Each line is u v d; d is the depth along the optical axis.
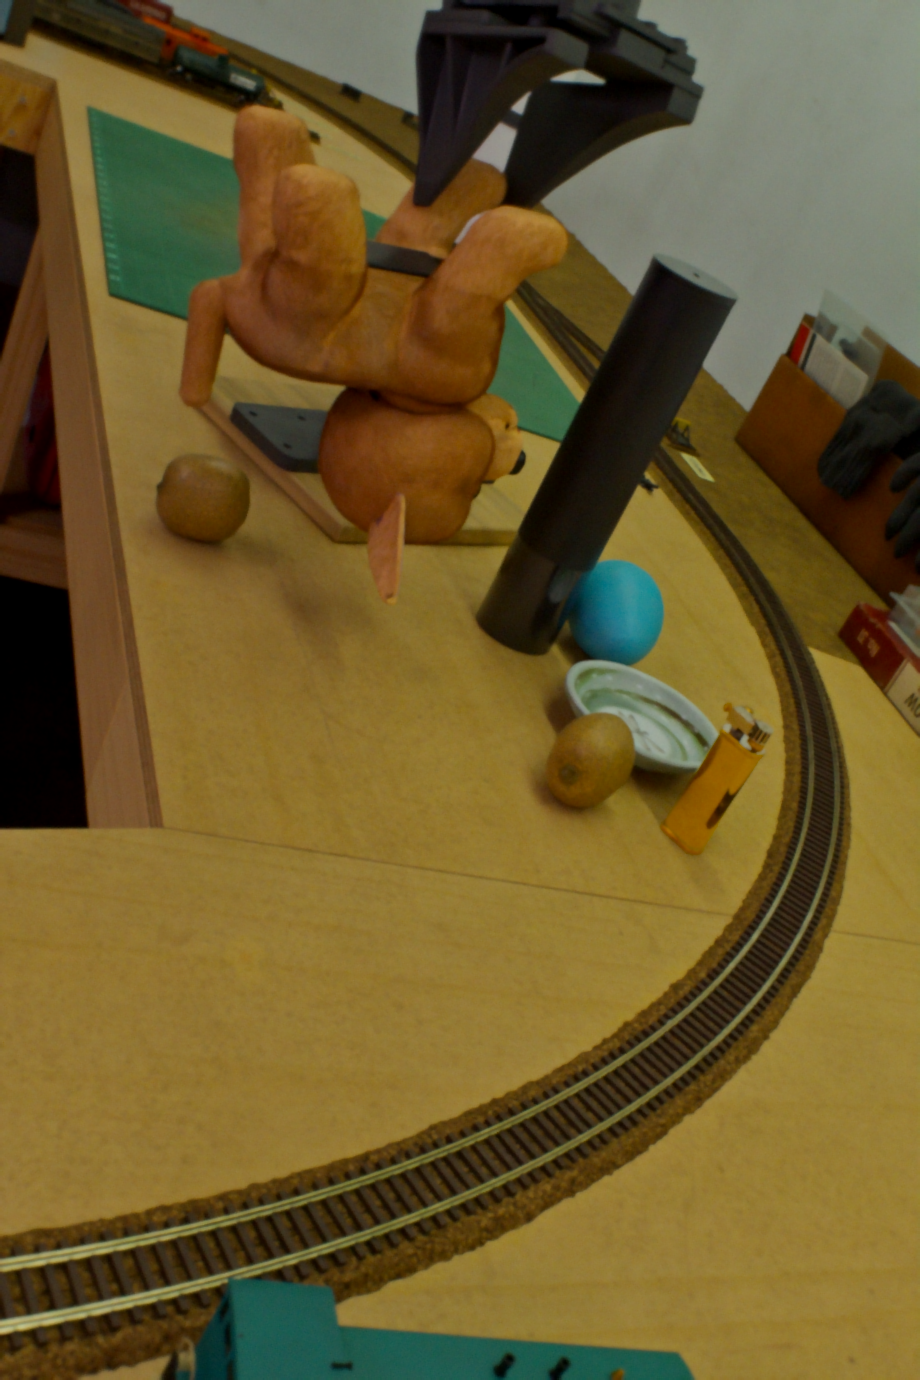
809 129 1.585
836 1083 0.613
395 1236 0.436
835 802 0.830
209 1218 0.413
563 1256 0.468
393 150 1.995
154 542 0.756
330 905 0.568
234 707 0.657
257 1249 0.414
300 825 0.604
